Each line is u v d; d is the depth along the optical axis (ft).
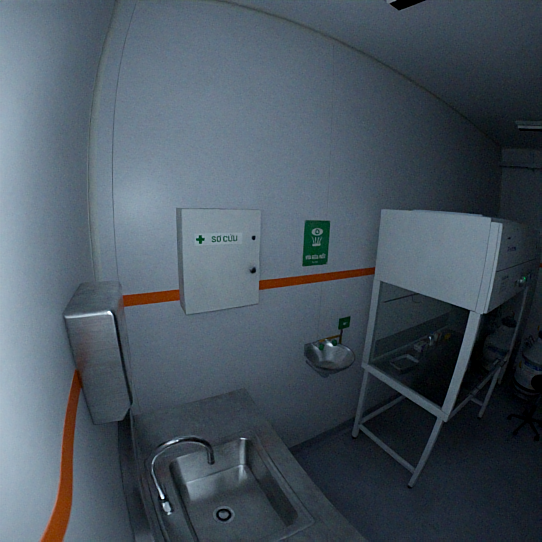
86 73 2.159
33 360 1.066
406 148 6.023
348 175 5.268
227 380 4.853
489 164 8.840
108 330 1.910
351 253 5.759
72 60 1.491
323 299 5.626
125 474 2.499
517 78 3.853
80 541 0.871
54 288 1.617
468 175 7.949
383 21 3.549
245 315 4.755
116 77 2.930
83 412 1.797
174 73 3.305
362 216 5.700
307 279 5.286
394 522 4.210
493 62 3.672
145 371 4.029
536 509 3.826
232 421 3.944
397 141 5.814
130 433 3.166
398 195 6.186
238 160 4.092
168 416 3.912
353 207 5.512
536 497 4.007
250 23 3.603
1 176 0.778
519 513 3.764
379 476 5.591
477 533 3.516
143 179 3.469
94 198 3.192
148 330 3.936
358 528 4.208
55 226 1.711
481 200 8.840
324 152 4.862
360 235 5.787
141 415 3.846
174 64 3.266
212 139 3.817
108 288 2.376
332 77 4.592
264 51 3.852
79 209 2.589
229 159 4.017
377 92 5.220
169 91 3.344
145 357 3.989
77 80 1.856
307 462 6.139
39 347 1.189
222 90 3.706
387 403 8.152
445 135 6.831
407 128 5.915
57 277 1.711
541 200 8.191
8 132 0.768
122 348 2.021
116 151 3.204
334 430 6.973
